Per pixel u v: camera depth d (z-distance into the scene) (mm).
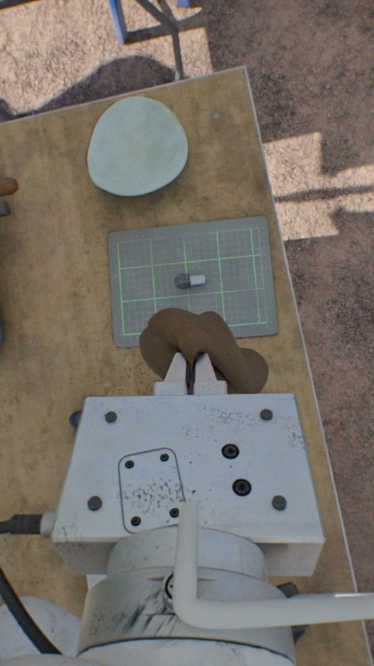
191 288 639
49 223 670
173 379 246
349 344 1395
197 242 644
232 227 641
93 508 178
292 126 1468
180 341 269
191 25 1528
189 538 82
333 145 1450
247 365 337
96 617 143
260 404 214
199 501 179
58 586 625
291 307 627
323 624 590
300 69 1480
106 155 634
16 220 675
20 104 1562
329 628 589
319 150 1453
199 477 187
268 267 631
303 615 79
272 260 635
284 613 77
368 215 1422
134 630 132
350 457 1367
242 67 663
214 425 207
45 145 681
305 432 612
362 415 1374
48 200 673
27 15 1587
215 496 180
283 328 626
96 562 185
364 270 1409
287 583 166
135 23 1548
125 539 165
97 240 661
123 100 622
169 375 249
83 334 651
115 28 1479
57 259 664
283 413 209
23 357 656
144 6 1163
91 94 1541
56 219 669
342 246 1421
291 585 165
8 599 188
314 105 1467
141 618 133
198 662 123
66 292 659
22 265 668
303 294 1420
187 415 212
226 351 297
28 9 1589
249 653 129
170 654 125
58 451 640
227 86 662
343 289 1410
